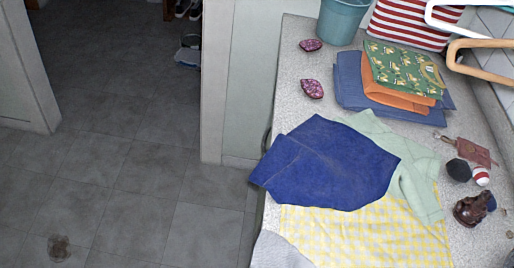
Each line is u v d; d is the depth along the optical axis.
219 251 1.518
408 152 0.790
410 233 0.651
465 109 0.949
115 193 1.631
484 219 0.693
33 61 1.488
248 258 1.514
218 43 1.258
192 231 1.563
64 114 1.911
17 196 1.521
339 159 0.737
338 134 0.769
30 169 1.634
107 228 1.505
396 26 0.998
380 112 0.859
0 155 1.654
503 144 0.839
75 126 1.865
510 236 0.669
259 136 1.645
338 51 1.039
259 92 1.442
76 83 2.092
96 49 2.344
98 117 1.932
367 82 0.867
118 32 2.509
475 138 0.869
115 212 1.565
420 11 0.952
